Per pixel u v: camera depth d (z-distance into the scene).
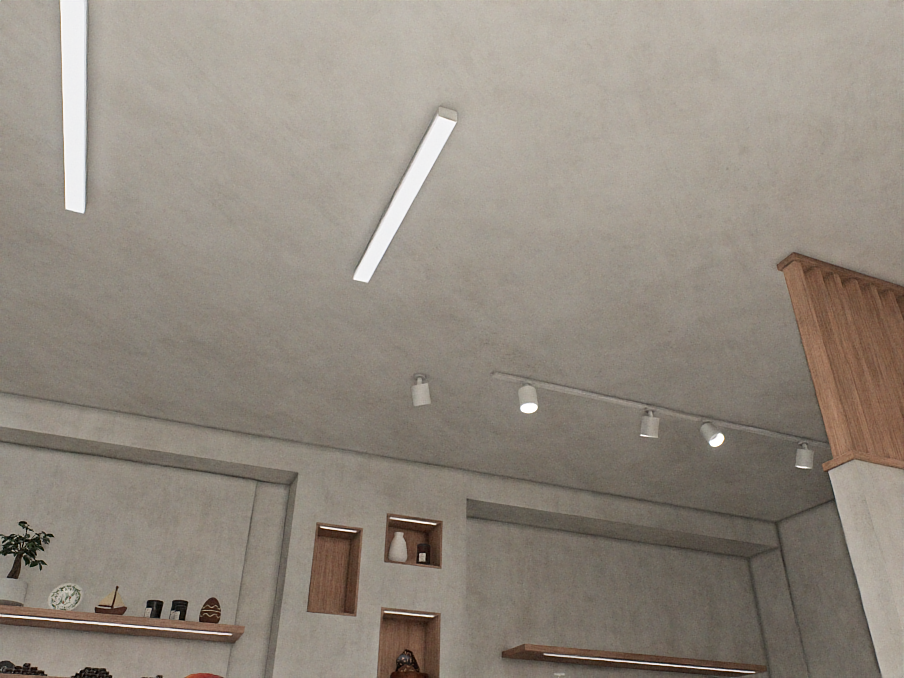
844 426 2.792
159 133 2.666
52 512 4.397
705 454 5.022
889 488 2.685
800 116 2.567
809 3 2.207
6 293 3.520
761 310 3.566
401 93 2.504
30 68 2.436
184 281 3.422
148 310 3.628
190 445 4.654
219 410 4.545
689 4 2.214
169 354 3.983
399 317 3.654
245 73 2.442
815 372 2.950
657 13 2.240
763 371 4.062
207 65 2.418
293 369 4.105
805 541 5.877
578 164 2.771
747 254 3.208
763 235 3.101
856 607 5.344
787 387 4.213
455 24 2.280
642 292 3.453
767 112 2.554
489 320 3.667
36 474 4.462
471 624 5.163
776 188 2.865
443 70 2.423
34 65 2.425
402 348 3.902
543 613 5.407
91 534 4.420
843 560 5.525
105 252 3.248
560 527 5.727
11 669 3.727
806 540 5.870
